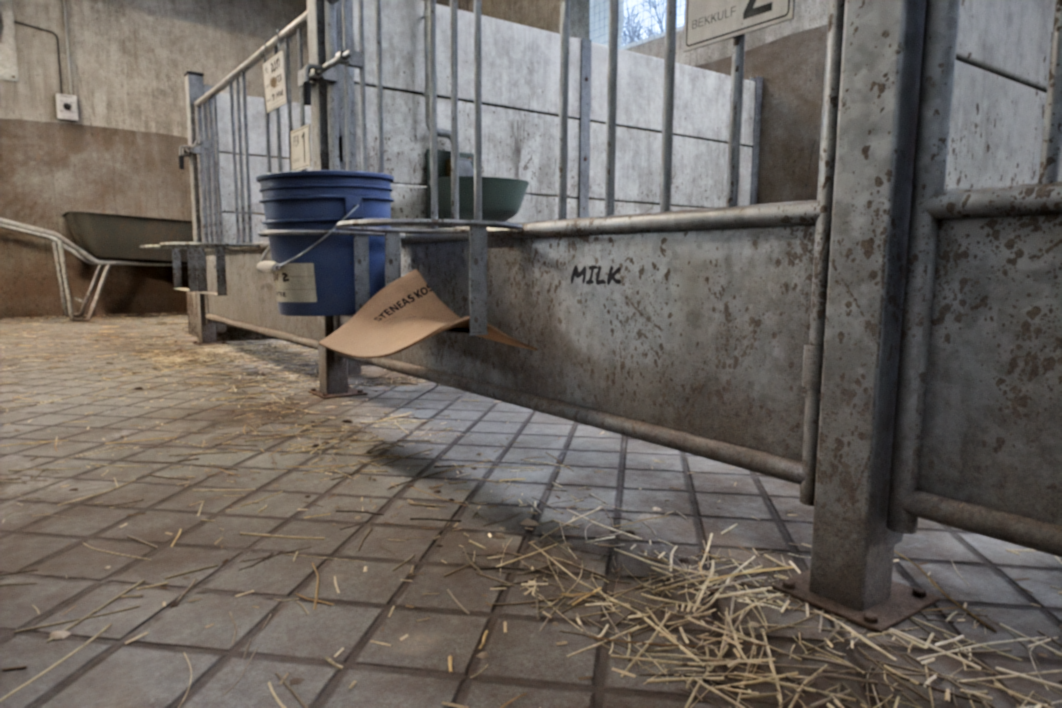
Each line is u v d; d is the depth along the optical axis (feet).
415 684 1.948
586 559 2.783
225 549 2.859
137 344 9.996
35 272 14.787
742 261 2.723
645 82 7.976
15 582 2.553
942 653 2.114
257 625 2.261
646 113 8.037
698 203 8.701
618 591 2.501
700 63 9.913
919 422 2.220
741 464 2.755
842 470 2.356
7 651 2.101
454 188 4.372
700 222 2.829
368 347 3.629
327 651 2.112
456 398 6.113
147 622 2.275
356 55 5.267
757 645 2.154
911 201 2.186
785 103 8.896
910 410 2.221
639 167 8.069
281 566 2.702
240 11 16.514
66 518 3.194
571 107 7.416
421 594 2.480
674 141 8.346
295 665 2.037
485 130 6.853
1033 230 1.951
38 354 8.849
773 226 2.593
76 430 4.865
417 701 1.873
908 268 2.196
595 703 1.869
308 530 3.068
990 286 2.046
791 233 2.546
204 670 2.009
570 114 7.419
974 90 2.520
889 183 2.166
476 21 4.042
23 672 1.994
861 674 2.009
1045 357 1.950
